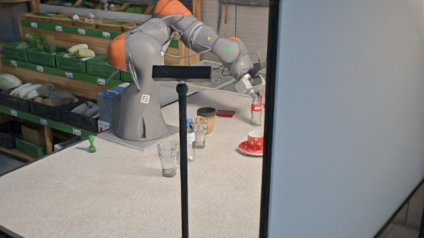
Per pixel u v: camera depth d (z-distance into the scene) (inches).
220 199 74.26
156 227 68.21
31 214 72.50
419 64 62.55
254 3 132.10
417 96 65.20
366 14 46.12
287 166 41.00
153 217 70.51
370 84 51.12
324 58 41.56
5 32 206.53
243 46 97.24
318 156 45.33
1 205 75.14
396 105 59.32
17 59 176.29
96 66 153.23
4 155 177.80
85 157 89.20
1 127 185.17
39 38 176.50
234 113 104.87
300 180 43.58
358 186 55.69
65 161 88.03
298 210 44.75
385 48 52.00
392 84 56.41
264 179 40.16
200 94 118.09
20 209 73.88
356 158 53.08
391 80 55.83
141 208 72.82
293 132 40.39
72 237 66.83
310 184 45.43
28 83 169.47
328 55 42.01
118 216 71.11
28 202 75.64
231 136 95.11
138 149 91.05
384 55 52.26
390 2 50.03
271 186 39.91
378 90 53.36
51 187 79.62
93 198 75.97
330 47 41.94
